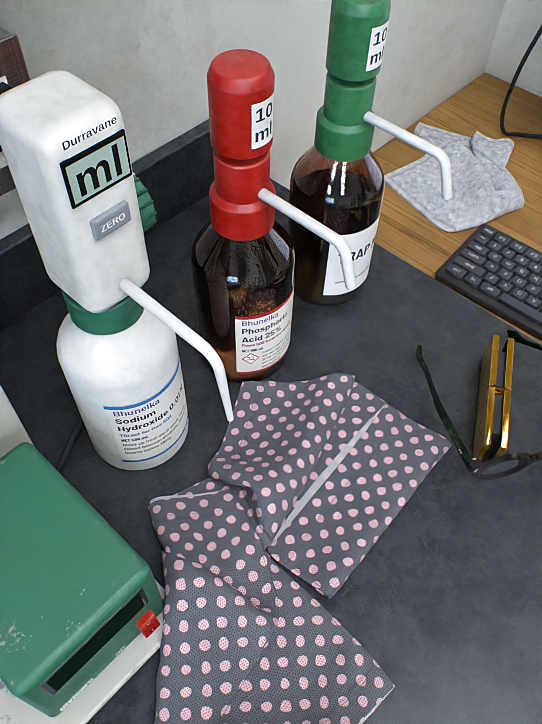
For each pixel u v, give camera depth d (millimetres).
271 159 904
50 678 401
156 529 537
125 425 519
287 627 507
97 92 344
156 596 467
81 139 332
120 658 482
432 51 1075
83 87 345
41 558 432
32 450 480
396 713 475
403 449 596
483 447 570
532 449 608
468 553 547
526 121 1176
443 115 1182
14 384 638
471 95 1222
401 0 921
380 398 636
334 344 676
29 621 408
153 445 556
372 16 480
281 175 947
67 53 575
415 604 522
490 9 1146
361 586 529
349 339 680
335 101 541
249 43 740
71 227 365
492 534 558
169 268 735
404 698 481
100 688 470
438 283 730
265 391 635
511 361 618
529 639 508
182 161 737
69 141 328
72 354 473
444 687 486
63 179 339
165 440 562
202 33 679
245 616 487
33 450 480
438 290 724
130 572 427
